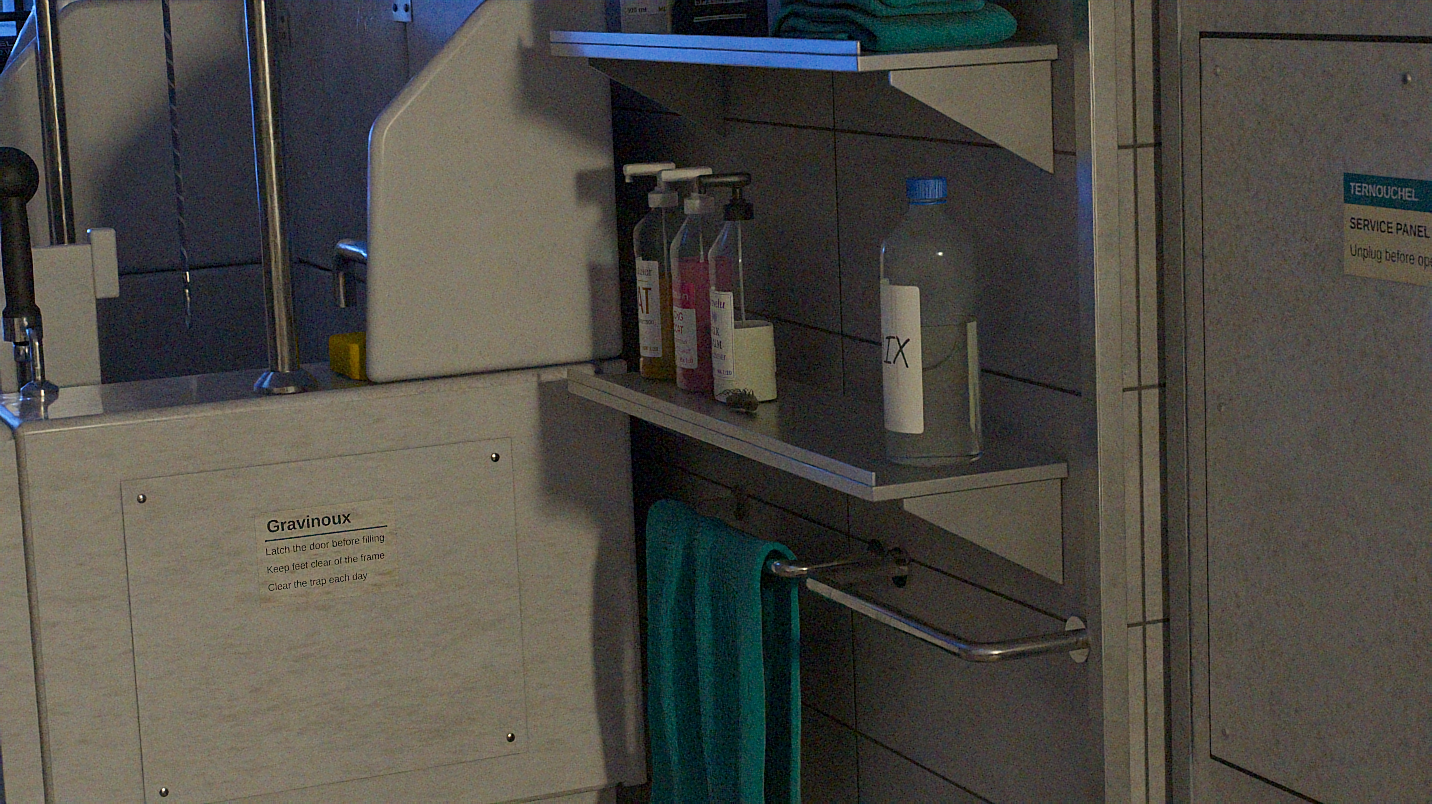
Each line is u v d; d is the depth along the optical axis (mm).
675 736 2912
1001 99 2317
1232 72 2191
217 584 2913
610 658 3106
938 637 2390
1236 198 2204
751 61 2435
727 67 2942
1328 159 2088
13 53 4312
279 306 2937
